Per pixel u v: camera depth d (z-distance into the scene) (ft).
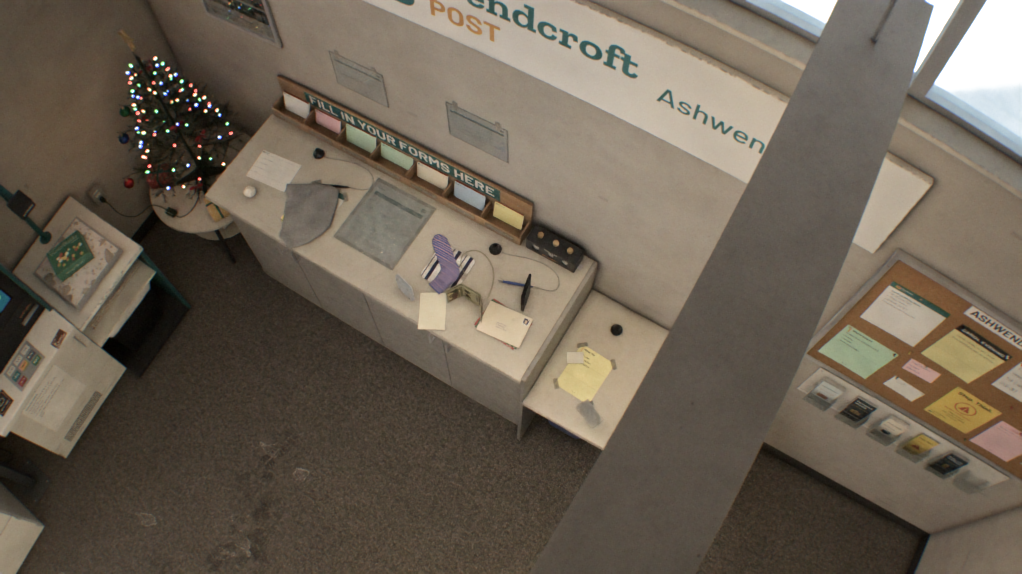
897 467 10.749
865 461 11.208
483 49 7.958
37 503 12.577
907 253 6.949
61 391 11.786
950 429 8.920
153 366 13.648
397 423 13.288
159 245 14.595
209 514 12.635
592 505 2.569
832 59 3.300
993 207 5.775
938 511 11.162
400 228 10.935
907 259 6.922
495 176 10.328
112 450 13.025
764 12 5.920
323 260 10.753
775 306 2.840
